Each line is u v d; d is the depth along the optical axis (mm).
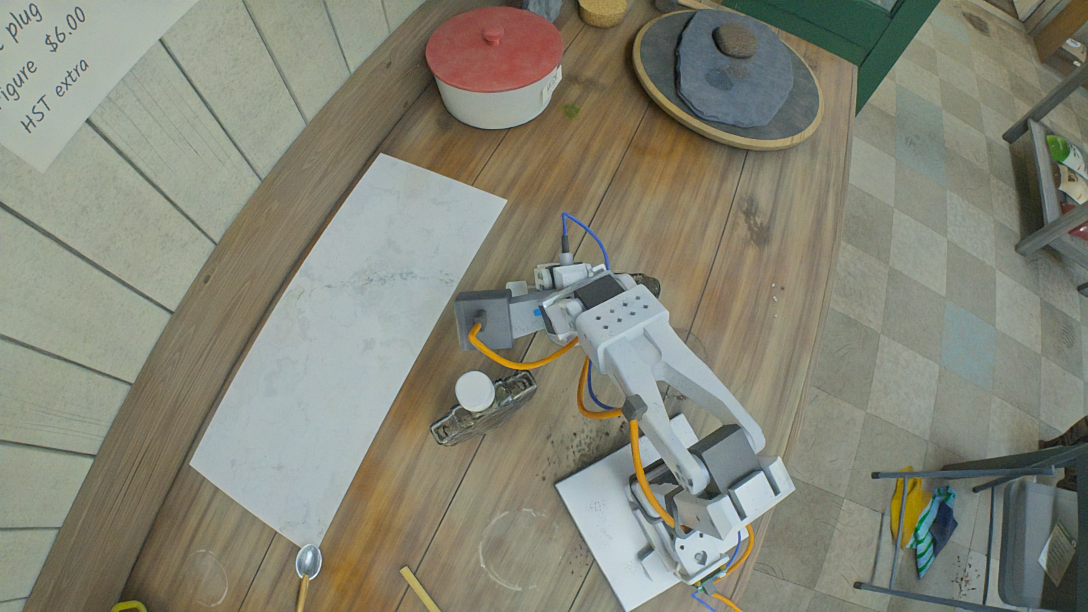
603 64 706
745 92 625
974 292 1584
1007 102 2056
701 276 577
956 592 1180
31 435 303
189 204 407
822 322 560
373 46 567
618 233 596
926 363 1474
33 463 308
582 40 727
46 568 329
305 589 429
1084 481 690
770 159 648
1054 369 1465
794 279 579
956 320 1538
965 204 1747
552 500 485
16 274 257
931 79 2055
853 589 1208
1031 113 1723
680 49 653
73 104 253
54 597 329
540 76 570
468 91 573
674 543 396
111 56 264
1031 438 1363
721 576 389
